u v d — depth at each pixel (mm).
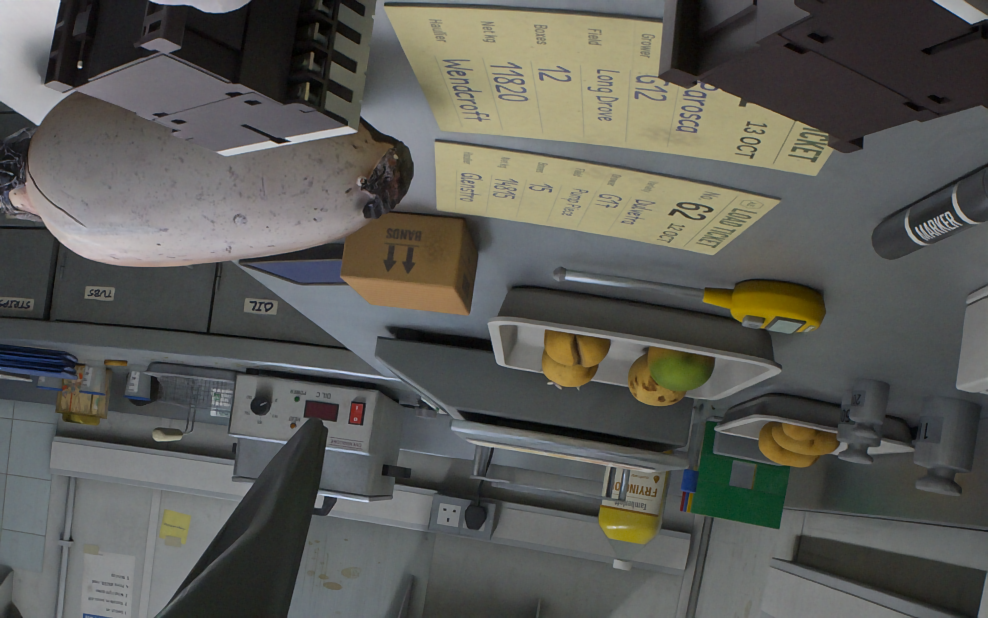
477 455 1211
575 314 601
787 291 460
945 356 532
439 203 448
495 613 2191
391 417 1773
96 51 223
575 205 409
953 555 804
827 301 480
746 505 1205
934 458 676
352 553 2252
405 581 2230
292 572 113
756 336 575
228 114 244
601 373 828
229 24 212
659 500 1623
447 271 476
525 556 2155
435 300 518
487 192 415
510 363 842
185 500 2336
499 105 307
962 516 736
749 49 153
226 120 249
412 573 2224
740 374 676
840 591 1030
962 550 786
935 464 678
